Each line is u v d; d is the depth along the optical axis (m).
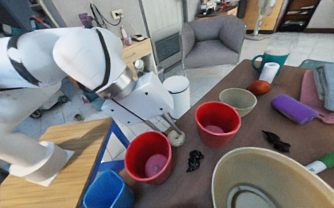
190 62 1.554
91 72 0.176
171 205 0.261
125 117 0.276
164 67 2.306
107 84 0.192
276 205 0.226
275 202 0.227
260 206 0.224
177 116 1.324
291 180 0.206
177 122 0.426
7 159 0.368
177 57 2.438
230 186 0.252
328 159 0.256
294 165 0.194
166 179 0.295
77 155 0.508
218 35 1.732
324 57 1.720
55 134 0.629
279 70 0.494
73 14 1.140
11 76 0.174
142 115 0.269
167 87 1.131
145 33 1.691
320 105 0.361
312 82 0.429
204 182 0.281
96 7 1.206
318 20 2.243
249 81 0.520
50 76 0.193
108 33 0.214
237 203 0.233
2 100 0.234
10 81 0.182
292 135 0.323
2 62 0.164
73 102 2.076
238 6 2.333
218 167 0.214
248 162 0.242
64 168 0.474
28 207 0.393
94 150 0.511
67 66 0.169
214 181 0.201
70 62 0.165
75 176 0.442
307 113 0.307
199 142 0.356
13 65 0.165
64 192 0.407
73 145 0.552
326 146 0.290
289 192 0.211
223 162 0.222
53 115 1.893
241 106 0.406
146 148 0.326
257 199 0.232
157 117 1.451
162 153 0.339
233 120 0.310
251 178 0.250
